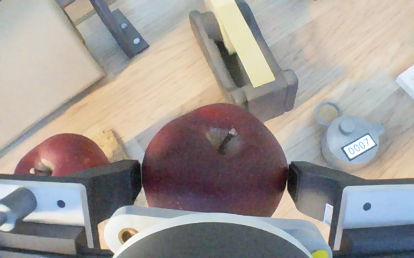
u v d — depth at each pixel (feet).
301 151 0.922
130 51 1.125
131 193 0.485
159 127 1.017
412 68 0.953
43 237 0.273
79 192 0.290
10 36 0.824
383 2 1.121
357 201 0.290
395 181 0.310
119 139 1.019
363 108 0.951
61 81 0.989
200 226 0.194
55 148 0.692
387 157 0.877
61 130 1.065
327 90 0.993
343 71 1.015
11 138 1.016
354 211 0.293
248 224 0.202
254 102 0.829
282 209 0.861
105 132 1.023
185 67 1.102
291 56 1.065
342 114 0.953
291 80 0.817
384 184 0.303
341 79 1.003
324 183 0.440
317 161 0.903
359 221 0.295
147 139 1.005
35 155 0.710
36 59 0.884
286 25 1.124
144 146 0.996
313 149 0.920
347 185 0.303
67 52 0.929
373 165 0.874
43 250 0.276
